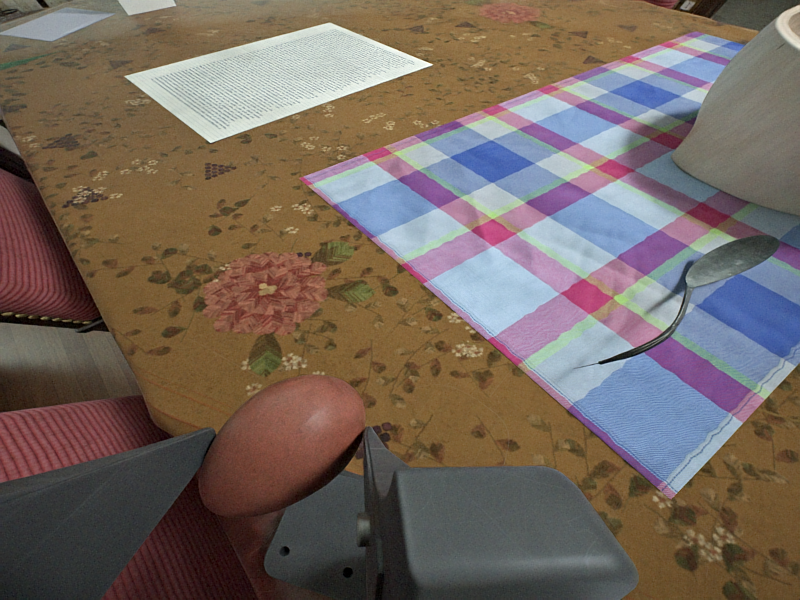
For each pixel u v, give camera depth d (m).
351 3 0.605
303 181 0.329
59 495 0.063
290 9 0.587
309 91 0.428
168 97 0.418
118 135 0.373
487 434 0.201
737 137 0.288
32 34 0.521
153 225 0.296
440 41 0.515
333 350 0.231
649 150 0.359
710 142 0.308
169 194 0.319
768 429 0.203
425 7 0.595
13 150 1.236
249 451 0.099
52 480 0.064
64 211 0.302
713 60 0.480
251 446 0.100
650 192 0.322
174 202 0.313
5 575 0.055
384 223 0.298
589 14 0.579
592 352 0.230
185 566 0.245
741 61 0.285
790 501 0.183
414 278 0.265
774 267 0.272
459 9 0.590
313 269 0.270
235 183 0.328
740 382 0.219
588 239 0.288
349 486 0.178
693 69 0.464
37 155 0.348
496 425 0.204
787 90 0.249
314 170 0.340
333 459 0.105
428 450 0.196
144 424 0.330
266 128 0.381
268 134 0.375
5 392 0.914
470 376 0.221
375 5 0.600
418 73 0.457
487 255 0.278
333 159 0.350
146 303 0.251
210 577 0.255
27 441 0.233
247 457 0.098
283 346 0.233
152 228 0.294
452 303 0.252
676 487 0.186
